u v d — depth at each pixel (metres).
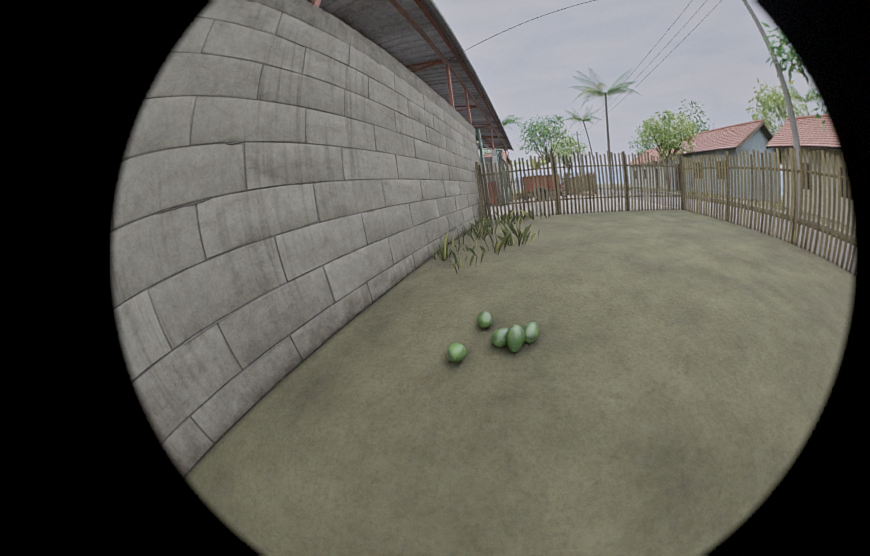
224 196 0.411
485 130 8.943
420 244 1.984
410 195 1.837
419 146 1.993
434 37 2.297
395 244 1.599
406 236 1.758
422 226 2.039
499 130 8.746
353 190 1.164
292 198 0.748
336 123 0.962
